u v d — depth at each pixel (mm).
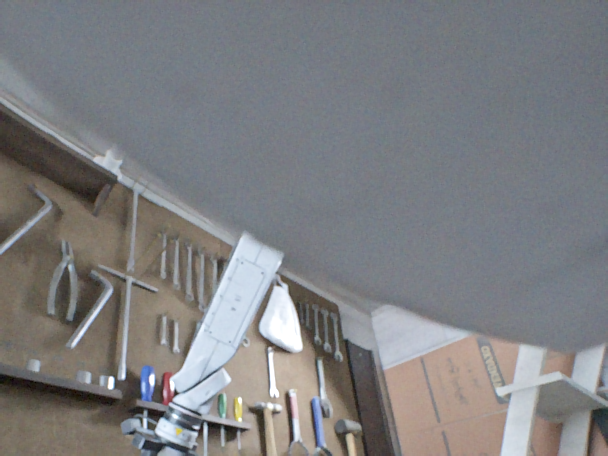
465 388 1639
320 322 1673
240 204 84
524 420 1037
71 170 1021
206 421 1048
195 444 708
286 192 82
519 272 109
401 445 1788
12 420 788
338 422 1456
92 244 1056
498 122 73
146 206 1237
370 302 2015
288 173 78
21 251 923
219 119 68
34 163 1004
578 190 88
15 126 930
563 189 87
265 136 71
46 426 824
